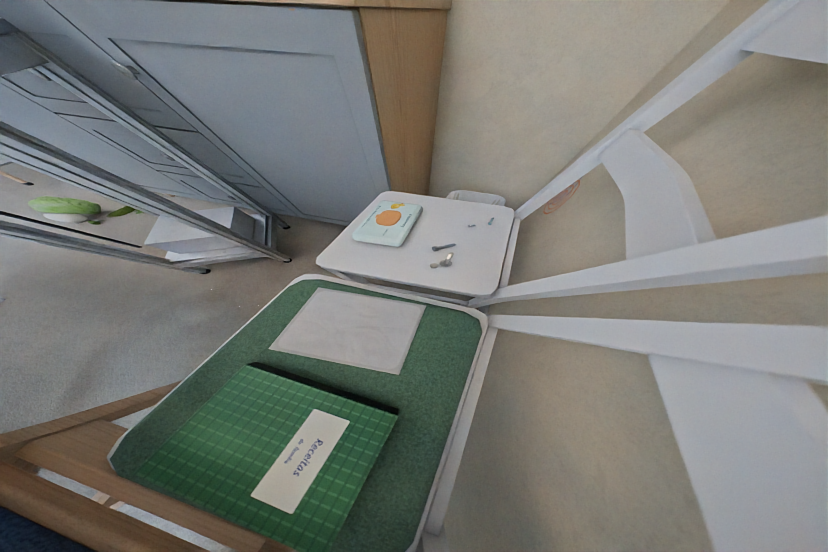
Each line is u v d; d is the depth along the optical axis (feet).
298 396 0.682
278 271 2.702
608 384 0.652
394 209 1.353
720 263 0.347
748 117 0.664
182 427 0.625
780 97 0.607
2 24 0.972
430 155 2.329
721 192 0.626
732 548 0.241
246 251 2.339
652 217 0.556
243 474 0.566
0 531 0.542
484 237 1.346
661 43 1.219
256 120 1.347
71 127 1.928
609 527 0.487
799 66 0.601
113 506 1.157
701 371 0.317
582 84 1.485
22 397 1.792
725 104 0.765
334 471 0.575
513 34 1.316
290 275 2.668
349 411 0.660
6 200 3.447
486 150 2.202
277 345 0.829
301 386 0.700
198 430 0.622
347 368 0.784
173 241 2.029
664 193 0.571
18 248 2.818
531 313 1.306
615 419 0.586
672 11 1.103
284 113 1.244
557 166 2.204
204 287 2.522
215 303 2.394
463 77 1.602
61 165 0.990
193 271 2.506
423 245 1.286
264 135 1.469
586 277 0.600
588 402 0.683
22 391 1.819
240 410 0.654
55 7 0.936
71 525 0.574
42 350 2.030
